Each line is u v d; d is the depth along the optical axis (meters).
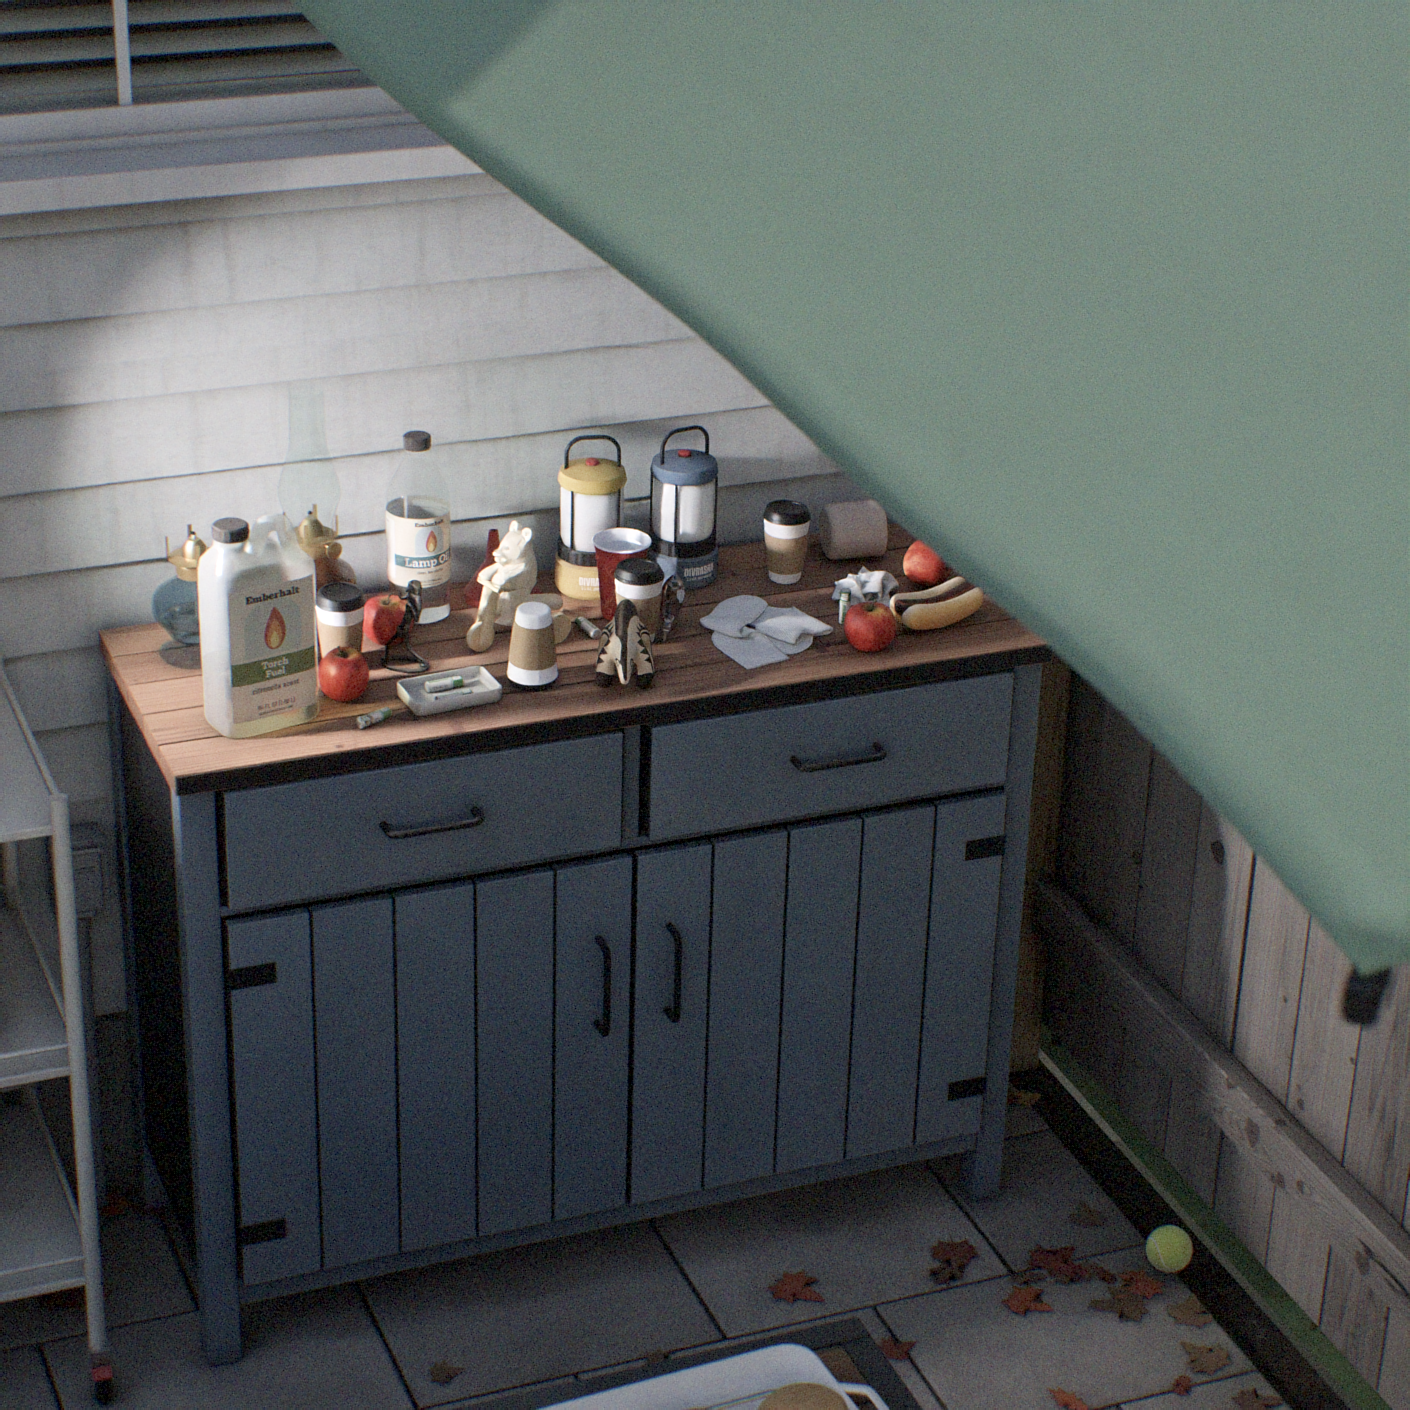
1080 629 1.499
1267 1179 4.417
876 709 4.186
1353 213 1.760
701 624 4.262
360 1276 4.288
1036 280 1.898
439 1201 4.259
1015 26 2.242
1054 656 4.720
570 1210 4.351
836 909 4.303
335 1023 4.075
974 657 4.215
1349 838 1.304
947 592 4.295
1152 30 2.144
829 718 4.164
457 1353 4.301
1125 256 1.861
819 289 2.040
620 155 2.331
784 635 4.214
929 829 4.304
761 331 2.019
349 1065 4.111
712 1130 4.385
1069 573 1.553
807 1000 4.351
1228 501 1.546
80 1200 4.044
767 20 2.407
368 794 3.949
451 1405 4.203
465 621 4.261
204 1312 4.226
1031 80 2.160
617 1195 4.370
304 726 3.969
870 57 2.301
